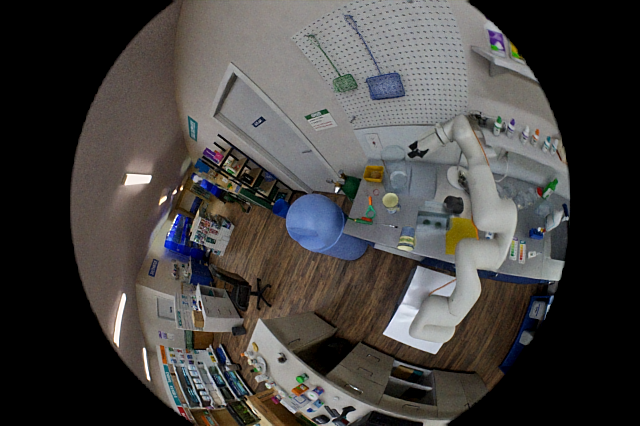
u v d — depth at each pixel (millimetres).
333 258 1806
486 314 425
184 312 1466
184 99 850
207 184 4986
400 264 1312
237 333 1791
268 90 699
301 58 442
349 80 454
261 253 2684
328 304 1535
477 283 154
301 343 832
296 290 1876
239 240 3468
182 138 2188
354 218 894
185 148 3046
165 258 2947
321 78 538
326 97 653
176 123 1356
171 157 2127
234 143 1696
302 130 1019
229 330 1863
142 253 1702
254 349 771
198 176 4596
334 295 1557
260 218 3252
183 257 3978
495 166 370
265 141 1533
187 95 785
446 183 618
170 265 2886
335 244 1075
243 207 4172
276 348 712
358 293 1418
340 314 1394
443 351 525
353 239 1270
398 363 675
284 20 232
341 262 1719
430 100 382
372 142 835
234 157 2250
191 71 480
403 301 545
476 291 150
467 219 476
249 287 1764
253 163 2222
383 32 208
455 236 494
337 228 1024
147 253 2232
